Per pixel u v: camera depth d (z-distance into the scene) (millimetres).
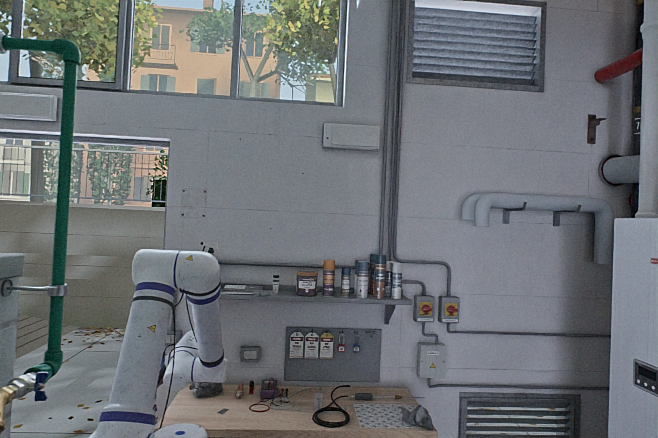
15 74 2748
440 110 2887
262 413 2354
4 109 2639
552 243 2924
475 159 2897
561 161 2940
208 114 2777
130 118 2742
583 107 2959
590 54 2971
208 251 2655
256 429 2171
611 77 2858
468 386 2843
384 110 2860
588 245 2941
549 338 2909
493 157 2906
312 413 2382
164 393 2723
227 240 2770
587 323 2930
